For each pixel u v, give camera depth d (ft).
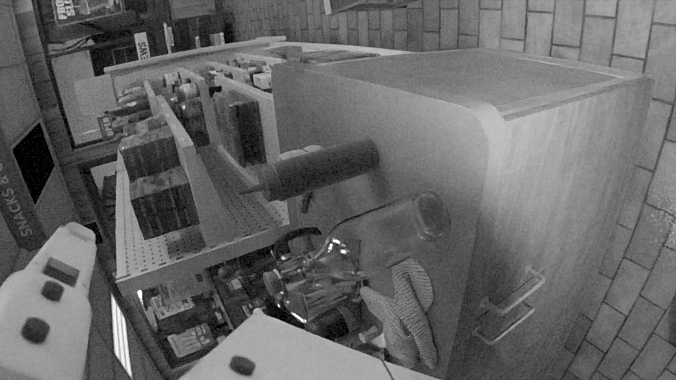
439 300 1.612
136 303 15.834
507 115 1.323
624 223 3.065
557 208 1.841
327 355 0.258
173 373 18.351
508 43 3.705
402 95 1.440
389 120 1.568
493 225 1.348
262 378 0.175
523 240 1.730
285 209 3.799
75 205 12.705
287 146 2.764
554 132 1.499
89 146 12.273
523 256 1.813
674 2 2.090
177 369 18.392
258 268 2.689
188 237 3.419
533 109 1.396
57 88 10.983
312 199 2.592
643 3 2.316
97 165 12.807
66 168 12.043
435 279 1.598
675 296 2.677
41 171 9.606
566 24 3.028
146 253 3.201
